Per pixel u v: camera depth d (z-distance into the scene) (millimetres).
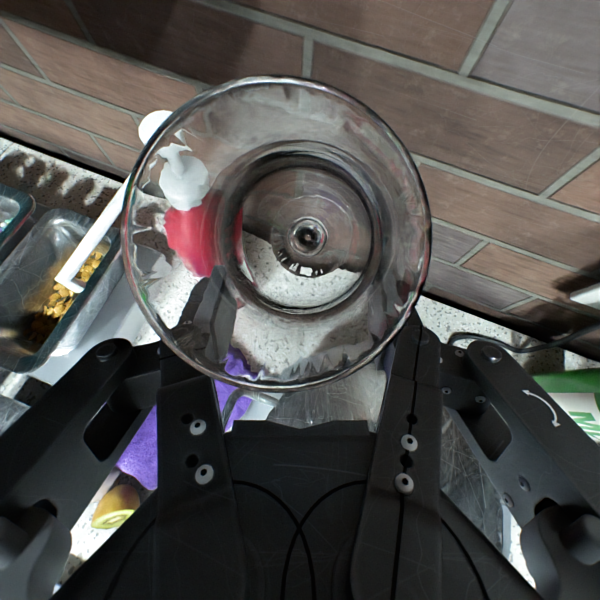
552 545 58
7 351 316
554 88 199
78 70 351
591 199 256
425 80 222
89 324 383
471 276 422
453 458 254
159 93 334
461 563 51
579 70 187
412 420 67
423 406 67
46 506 68
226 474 56
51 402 72
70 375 79
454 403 92
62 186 514
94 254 417
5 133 577
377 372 279
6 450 64
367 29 208
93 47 313
